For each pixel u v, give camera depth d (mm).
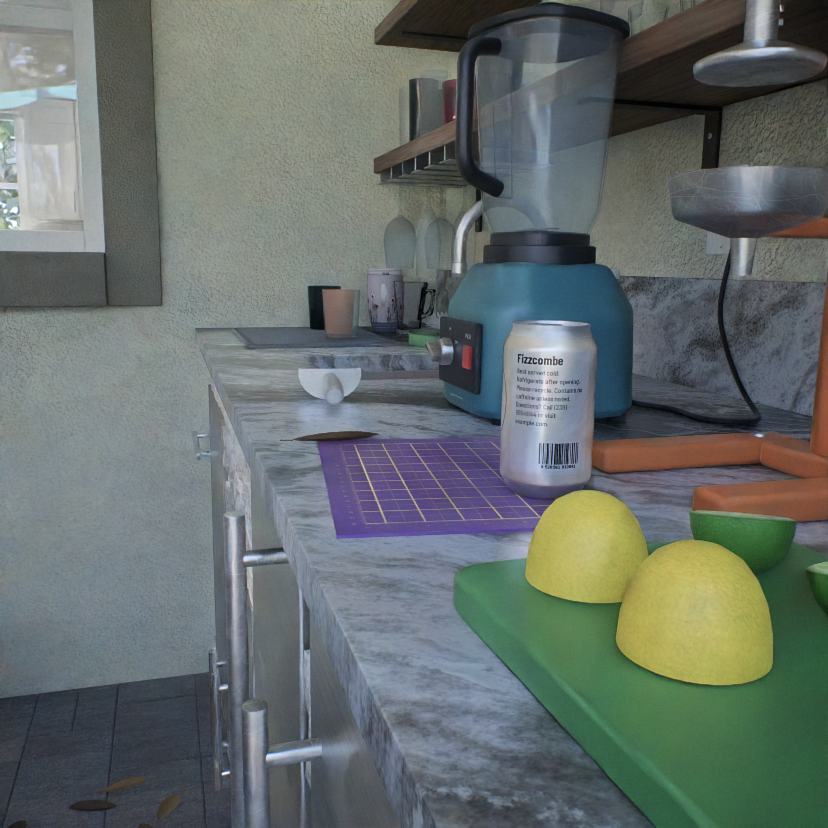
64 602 2053
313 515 542
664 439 690
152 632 2131
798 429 855
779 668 306
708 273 1132
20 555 2004
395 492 590
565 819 248
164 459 2064
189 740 1881
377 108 2068
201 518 2117
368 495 582
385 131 2084
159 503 2080
